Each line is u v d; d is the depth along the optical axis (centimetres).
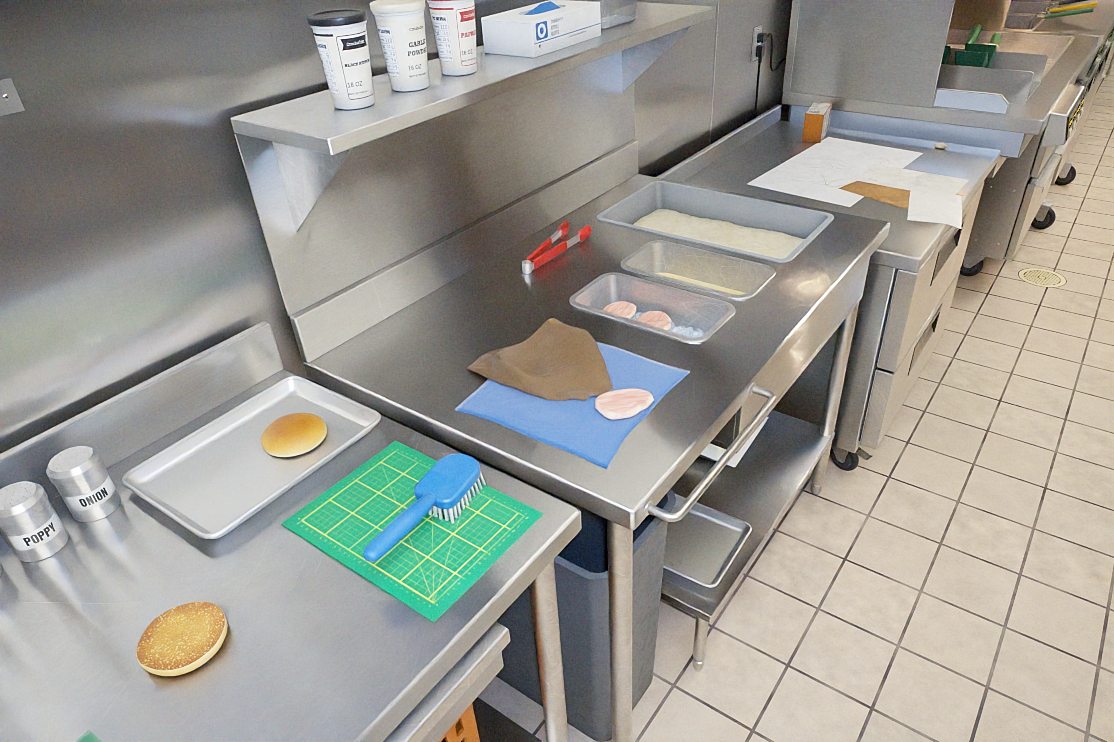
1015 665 184.0
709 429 122.6
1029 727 171.0
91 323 113.9
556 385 131.4
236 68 120.3
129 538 105.9
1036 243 375.6
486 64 142.6
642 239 184.2
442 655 88.2
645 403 125.9
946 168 243.3
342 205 141.2
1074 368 285.8
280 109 121.5
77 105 103.8
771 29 279.7
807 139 270.9
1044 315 318.5
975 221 328.4
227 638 91.2
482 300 161.8
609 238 185.5
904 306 199.9
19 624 94.3
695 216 213.0
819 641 192.1
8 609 96.4
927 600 201.0
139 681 86.8
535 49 145.0
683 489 205.9
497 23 146.3
